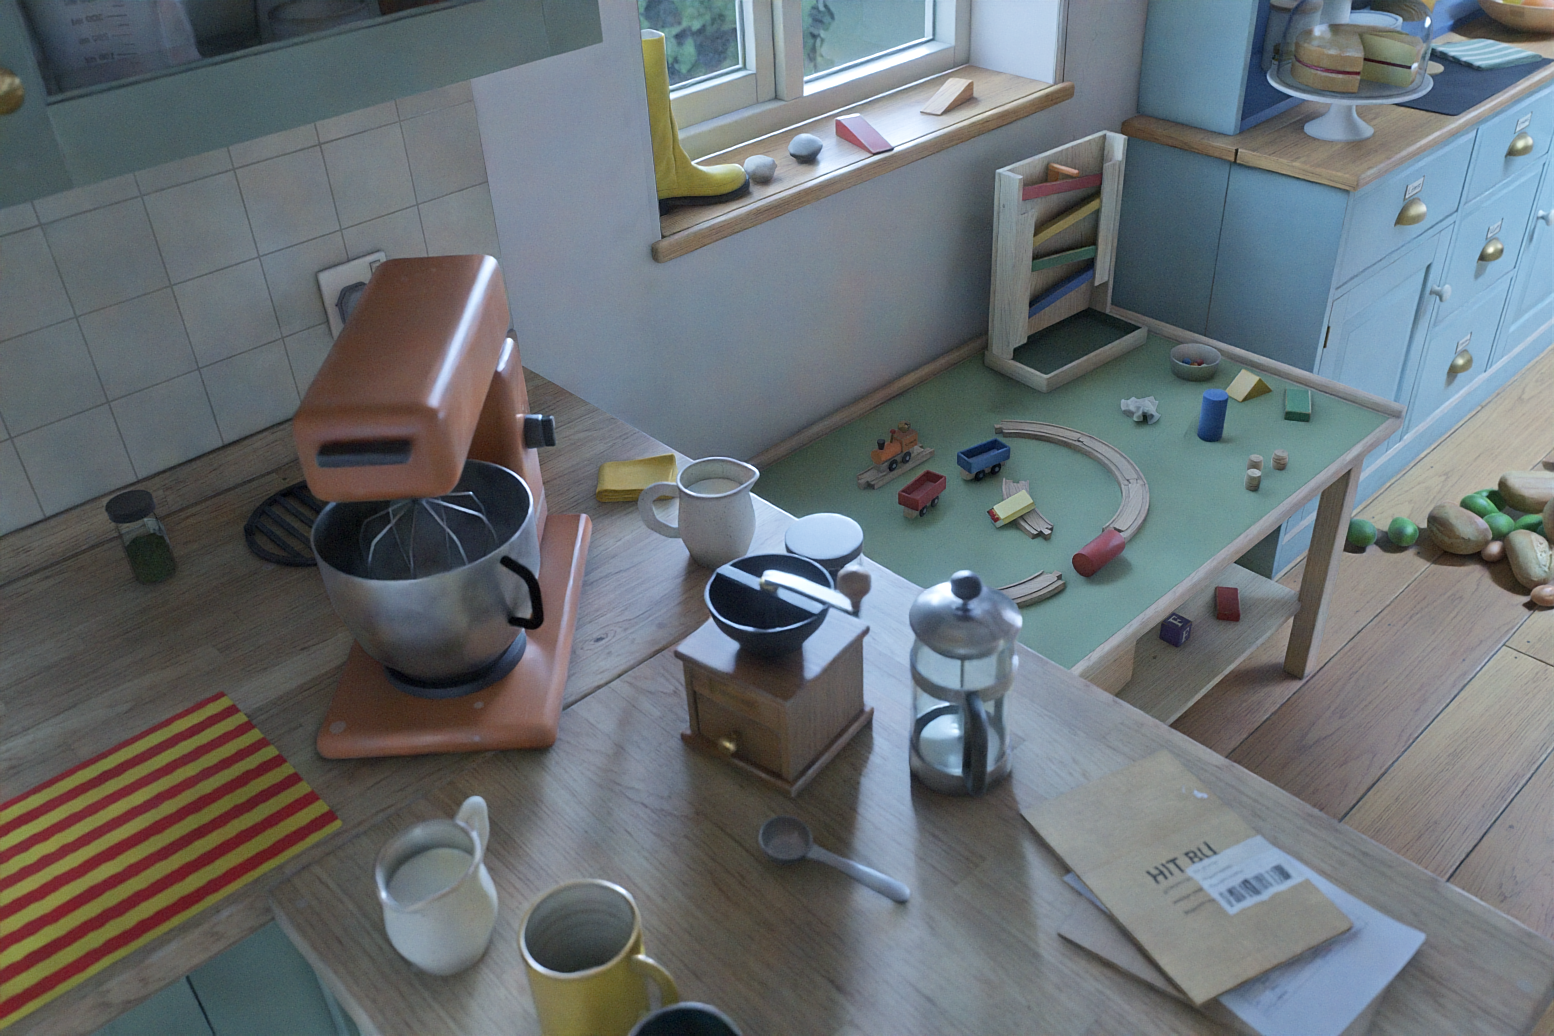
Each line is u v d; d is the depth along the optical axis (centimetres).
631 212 182.5
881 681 122.1
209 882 106.2
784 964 97.3
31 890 106.3
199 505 152.5
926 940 98.4
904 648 125.8
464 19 119.7
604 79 171.1
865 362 230.8
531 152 167.8
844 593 101.4
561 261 177.6
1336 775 232.0
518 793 112.7
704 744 114.9
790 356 216.8
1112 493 207.7
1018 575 191.6
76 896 105.6
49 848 110.0
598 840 108.0
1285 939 96.0
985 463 210.3
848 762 113.9
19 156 99.4
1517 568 269.7
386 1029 94.4
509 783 113.7
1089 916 99.1
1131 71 251.7
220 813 112.3
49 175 101.3
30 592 140.0
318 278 152.6
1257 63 273.3
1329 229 235.4
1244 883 100.2
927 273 233.1
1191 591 188.7
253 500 152.8
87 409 141.0
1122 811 107.0
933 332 241.0
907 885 102.7
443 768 115.6
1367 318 258.8
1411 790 228.4
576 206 175.8
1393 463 302.7
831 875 103.9
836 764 113.7
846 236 214.8
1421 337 282.9
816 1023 93.1
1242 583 250.4
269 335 151.9
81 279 135.5
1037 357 243.8
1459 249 277.9
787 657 109.5
